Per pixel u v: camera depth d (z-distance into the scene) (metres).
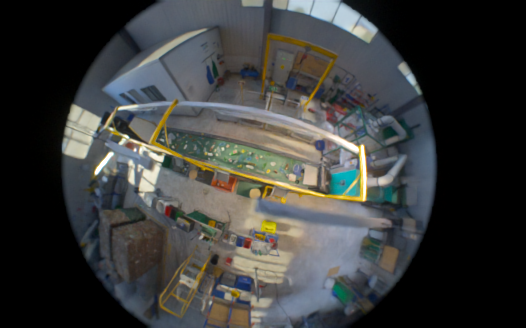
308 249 2.682
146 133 2.346
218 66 3.704
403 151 2.865
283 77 3.873
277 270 2.525
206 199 3.154
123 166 3.443
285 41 1.655
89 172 2.108
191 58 2.145
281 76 3.853
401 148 3.125
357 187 1.633
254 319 1.801
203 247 2.749
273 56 3.259
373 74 1.783
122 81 1.643
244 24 2.013
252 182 3.282
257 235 2.574
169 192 3.189
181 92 2.557
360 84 2.390
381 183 1.074
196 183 3.276
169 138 2.699
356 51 1.498
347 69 2.352
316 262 2.513
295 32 1.935
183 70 2.159
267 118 0.865
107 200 2.311
